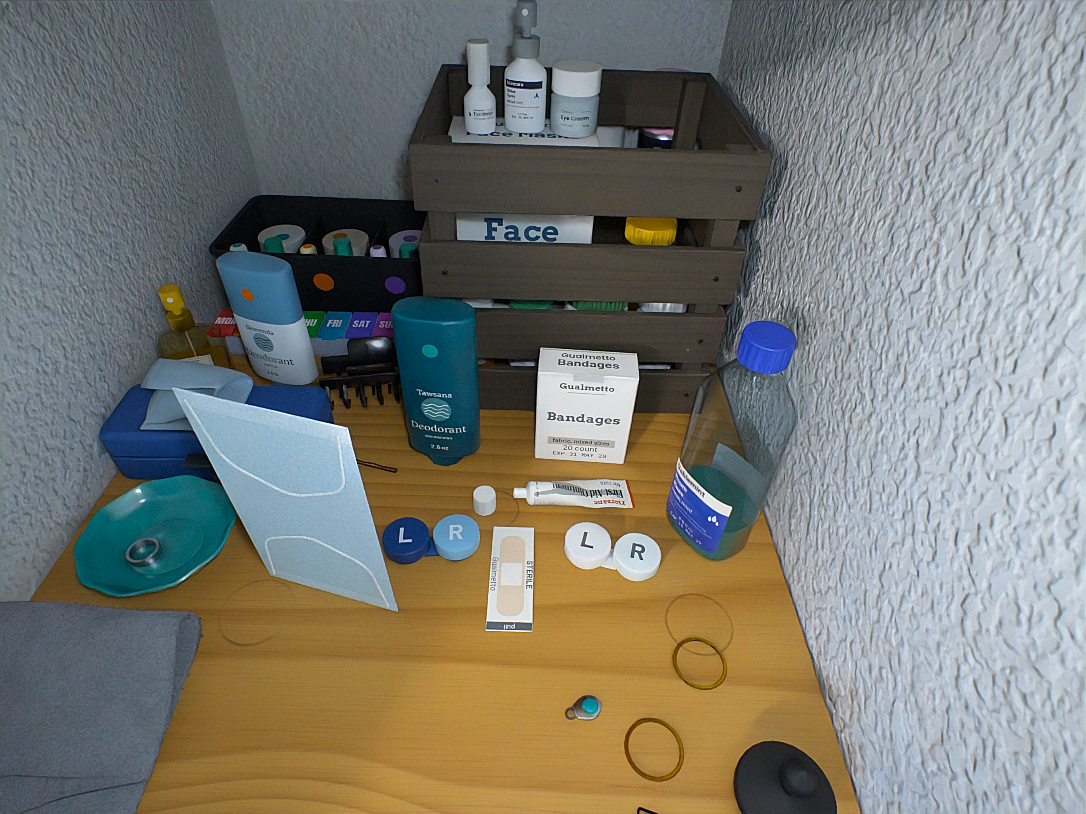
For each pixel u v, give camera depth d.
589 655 0.396
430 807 0.332
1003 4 0.254
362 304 0.650
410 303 0.432
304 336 0.536
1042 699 0.225
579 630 0.409
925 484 0.294
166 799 0.331
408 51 0.648
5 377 0.391
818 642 0.396
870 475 0.342
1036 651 0.228
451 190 0.428
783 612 0.423
